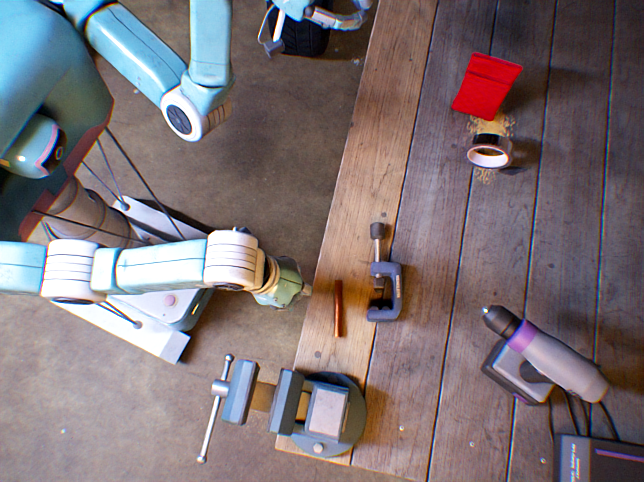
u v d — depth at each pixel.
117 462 1.814
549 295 1.096
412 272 1.107
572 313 1.085
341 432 0.912
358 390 1.012
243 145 2.201
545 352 0.833
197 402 1.880
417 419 1.016
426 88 1.248
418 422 1.014
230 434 1.848
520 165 1.189
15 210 1.011
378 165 1.183
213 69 0.843
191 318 1.813
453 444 1.003
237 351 1.938
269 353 1.937
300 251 2.061
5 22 0.856
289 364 1.926
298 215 2.108
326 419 0.913
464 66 1.269
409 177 1.175
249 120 2.238
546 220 1.148
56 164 0.952
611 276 1.111
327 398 0.923
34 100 0.887
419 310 1.082
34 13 0.870
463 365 1.049
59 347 1.932
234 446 1.836
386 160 1.187
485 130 1.214
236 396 0.889
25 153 0.908
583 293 1.099
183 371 1.912
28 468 1.804
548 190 1.171
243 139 2.209
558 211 1.155
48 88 0.905
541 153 1.201
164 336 1.818
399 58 1.273
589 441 0.952
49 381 1.894
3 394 1.878
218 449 1.833
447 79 1.256
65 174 1.076
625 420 1.022
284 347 1.945
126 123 2.224
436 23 1.307
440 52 1.280
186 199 2.121
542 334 0.848
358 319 1.074
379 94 1.240
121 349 1.933
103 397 1.880
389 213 1.147
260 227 2.089
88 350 1.930
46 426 1.847
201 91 0.873
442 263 1.114
